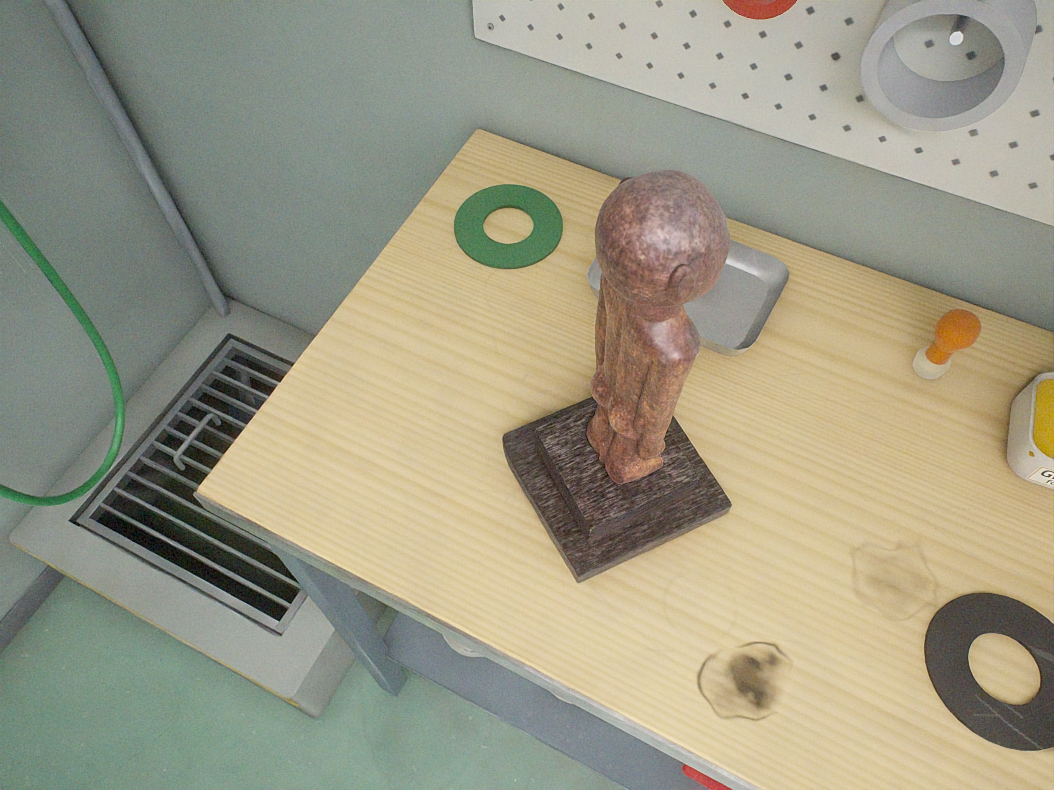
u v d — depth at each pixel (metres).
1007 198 0.670
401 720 1.419
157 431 1.494
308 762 1.386
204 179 1.306
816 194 0.774
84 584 1.375
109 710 1.430
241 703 1.434
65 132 1.176
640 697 0.600
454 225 0.829
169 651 1.480
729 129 0.761
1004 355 0.752
